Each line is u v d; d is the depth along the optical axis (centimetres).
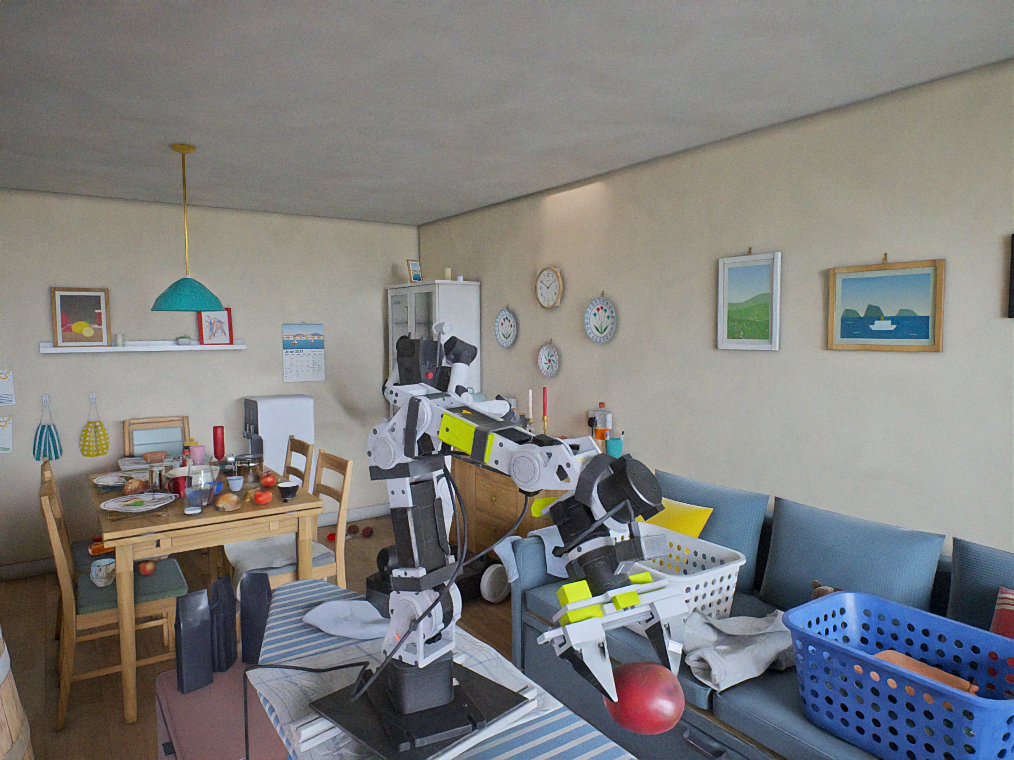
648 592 78.7
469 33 189.3
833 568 230.5
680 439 325.2
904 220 236.7
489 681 104.7
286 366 488.7
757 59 208.5
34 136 288.1
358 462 524.1
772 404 283.0
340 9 174.7
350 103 247.6
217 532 266.8
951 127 223.3
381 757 86.6
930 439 232.6
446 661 96.1
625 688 71.3
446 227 504.9
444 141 298.4
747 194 288.8
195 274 452.1
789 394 276.3
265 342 480.0
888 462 244.6
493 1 170.8
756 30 188.1
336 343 509.4
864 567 223.1
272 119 266.1
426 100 244.7
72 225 412.0
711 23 183.7
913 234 234.4
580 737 96.4
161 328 442.3
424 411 90.1
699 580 218.1
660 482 305.1
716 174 301.6
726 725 197.1
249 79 223.4
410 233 539.0
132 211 429.6
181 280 304.8
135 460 393.2
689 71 218.0
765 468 287.0
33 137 289.5
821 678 174.2
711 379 308.5
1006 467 214.4
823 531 237.4
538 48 199.6
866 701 164.7
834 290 256.9
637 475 77.3
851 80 226.6
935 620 183.0
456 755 92.0
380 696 98.7
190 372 453.4
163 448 420.1
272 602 144.9
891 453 243.6
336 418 512.3
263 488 311.4
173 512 271.1
